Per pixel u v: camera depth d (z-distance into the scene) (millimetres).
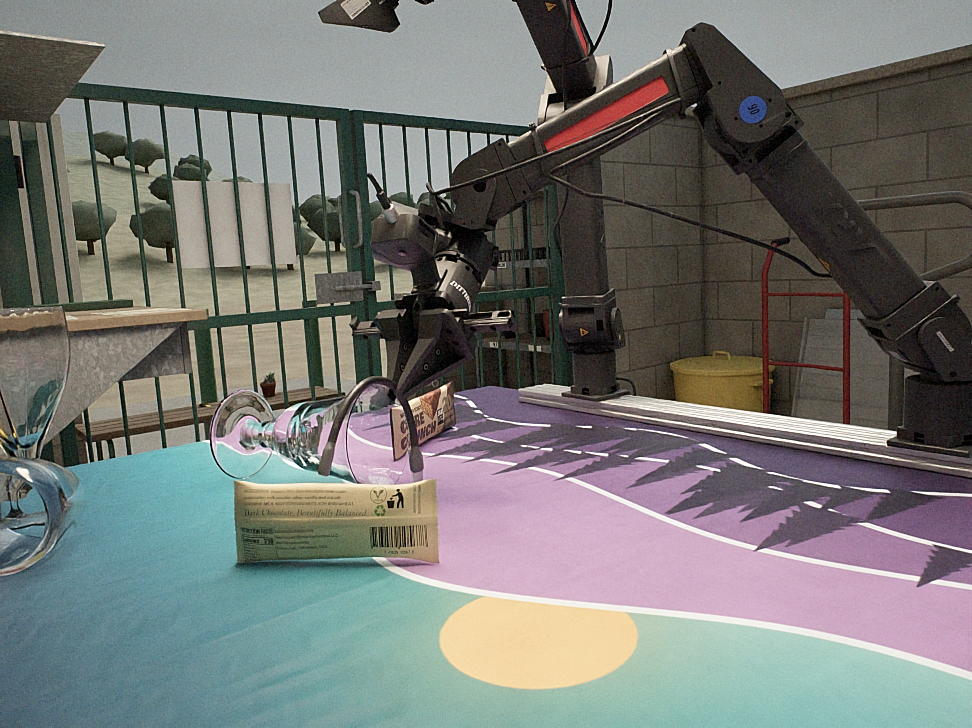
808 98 3325
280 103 2471
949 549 508
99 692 389
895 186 3081
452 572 516
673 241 3695
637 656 394
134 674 404
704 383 3374
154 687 390
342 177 2652
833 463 722
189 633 448
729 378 3324
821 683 361
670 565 507
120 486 782
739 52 632
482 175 679
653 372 3663
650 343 3633
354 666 400
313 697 373
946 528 545
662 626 425
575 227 957
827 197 653
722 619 429
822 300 3389
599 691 364
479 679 381
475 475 749
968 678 358
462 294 673
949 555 498
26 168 2029
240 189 2433
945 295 647
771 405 3660
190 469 836
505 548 553
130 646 436
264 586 510
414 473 644
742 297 3713
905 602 437
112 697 383
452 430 959
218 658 417
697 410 910
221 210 2398
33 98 1674
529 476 735
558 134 677
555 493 677
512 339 4633
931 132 2950
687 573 493
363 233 2701
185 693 383
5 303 2002
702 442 829
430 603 470
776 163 655
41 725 362
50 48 1331
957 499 604
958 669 366
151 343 1459
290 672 398
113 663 417
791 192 657
